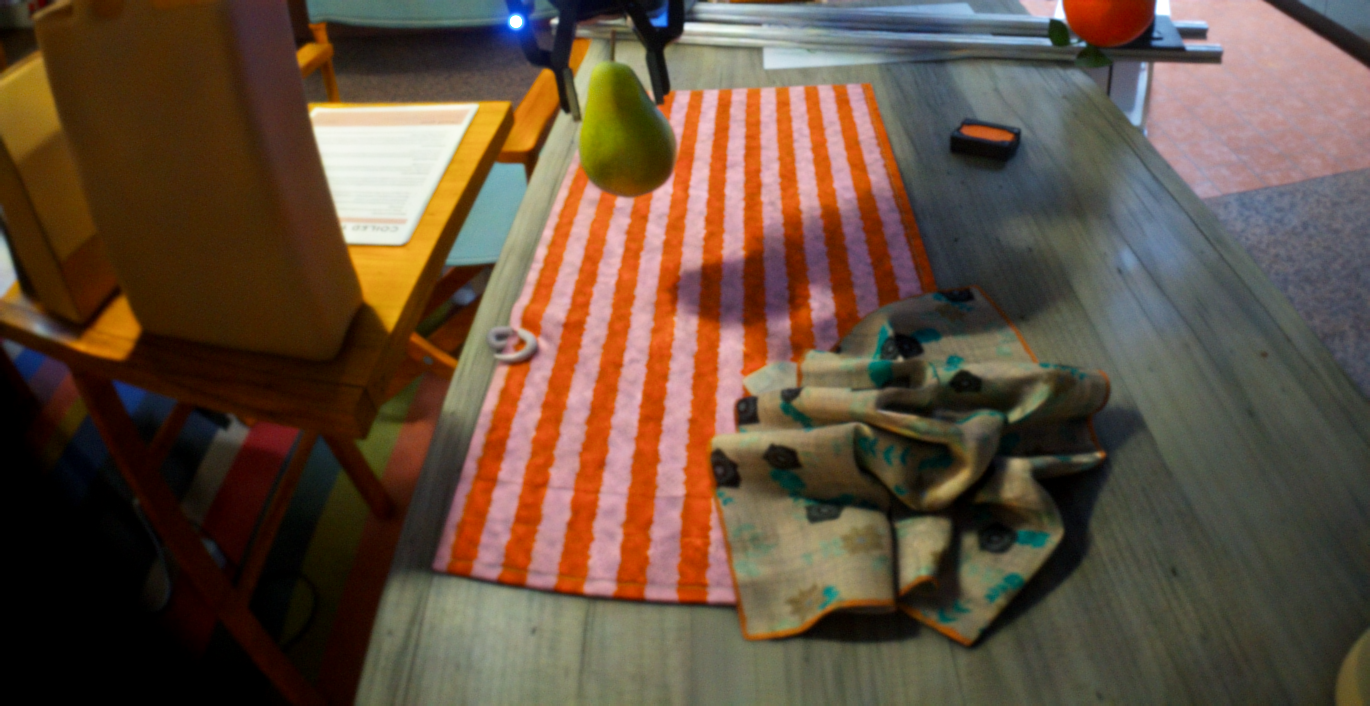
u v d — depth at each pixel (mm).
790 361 539
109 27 377
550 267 636
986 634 325
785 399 456
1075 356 535
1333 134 2333
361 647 793
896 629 333
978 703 283
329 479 1119
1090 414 470
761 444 421
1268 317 547
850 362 478
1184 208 706
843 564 359
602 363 529
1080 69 1020
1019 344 551
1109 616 326
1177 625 311
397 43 3258
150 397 1166
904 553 369
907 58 1066
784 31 1111
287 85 468
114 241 419
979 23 1142
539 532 380
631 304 595
